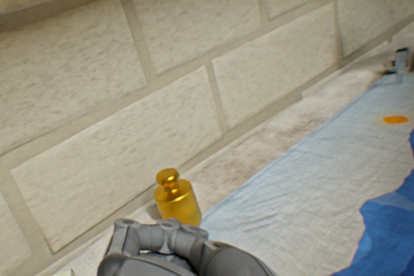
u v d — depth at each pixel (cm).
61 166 36.2
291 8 51.9
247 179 39.6
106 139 38.6
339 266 24.7
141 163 41.5
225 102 47.7
